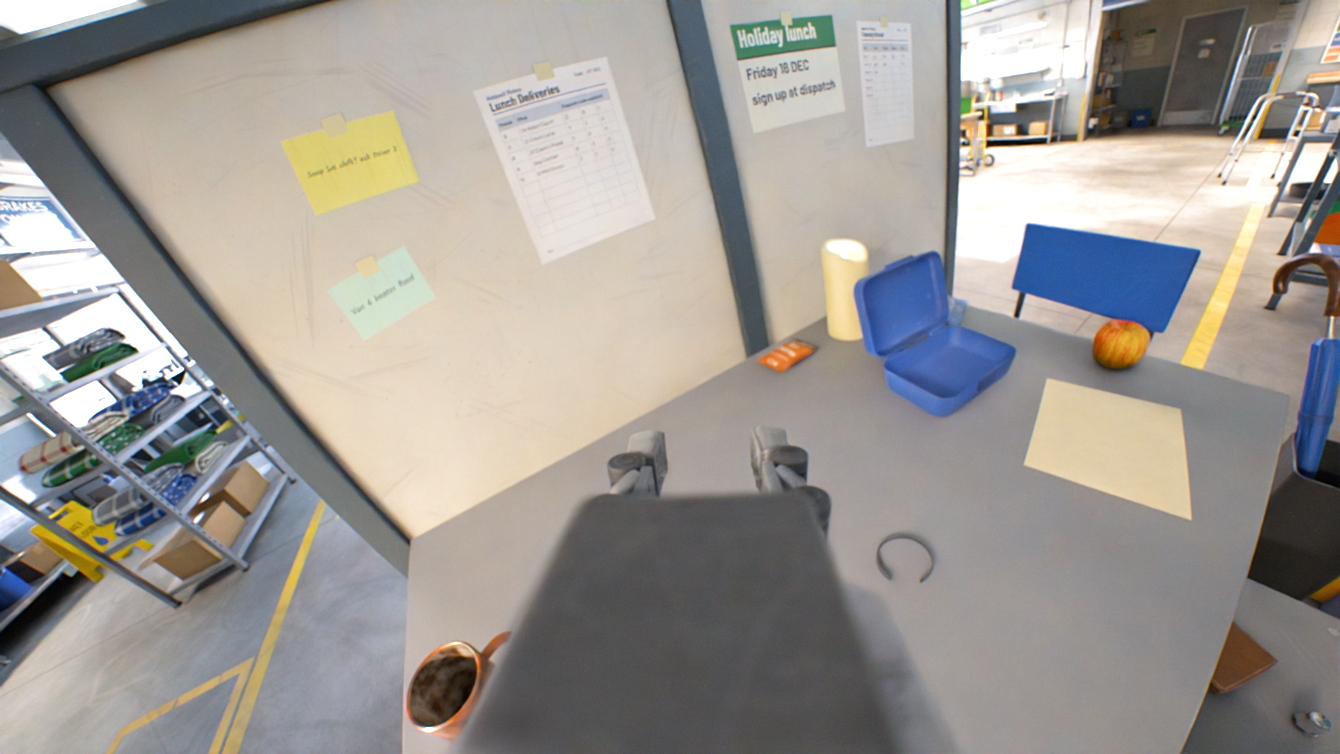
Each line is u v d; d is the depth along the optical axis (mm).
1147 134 5586
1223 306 1481
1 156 2408
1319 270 1193
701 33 573
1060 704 245
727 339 870
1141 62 5902
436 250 538
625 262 694
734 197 730
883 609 54
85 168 295
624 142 607
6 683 1355
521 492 651
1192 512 316
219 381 436
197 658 1295
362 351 535
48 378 1217
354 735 960
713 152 673
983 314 736
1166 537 309
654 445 145
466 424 662
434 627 459
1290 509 510
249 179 388
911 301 659
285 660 1223
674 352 817
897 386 599
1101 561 317
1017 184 4161
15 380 1024
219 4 301
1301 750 279
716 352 869
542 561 520
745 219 761
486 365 643
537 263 621
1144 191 3079
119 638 1483
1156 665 238
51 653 1484
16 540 1996
